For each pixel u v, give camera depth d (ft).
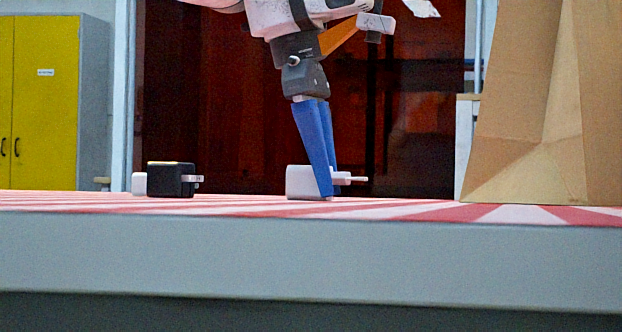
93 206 2.141
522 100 5.098
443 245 1.582
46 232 1.671
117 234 1.654
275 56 4.330
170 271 1.641
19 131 27.754
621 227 1.555
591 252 1.551
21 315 1.708
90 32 27.989
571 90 4.904
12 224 1.679
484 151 5.115
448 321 1.610
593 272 1.550
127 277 1.651
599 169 4.900
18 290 1.680
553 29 5.131
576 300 1.552
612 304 1.545
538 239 1.562
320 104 4.424
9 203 2.295
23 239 1.676
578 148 4.853
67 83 27.569
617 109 5.027
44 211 1.715
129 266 1.650
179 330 1.670
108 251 1.656
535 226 1.566
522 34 5.096
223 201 3.481
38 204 2.243
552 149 5.012
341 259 1.603
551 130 5.029
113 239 1.655
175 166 4.113
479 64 13.984
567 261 1.555
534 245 1.563
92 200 3.048
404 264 1.589
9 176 27.770
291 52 4.283
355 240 1.601
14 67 27.818
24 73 27.769
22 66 27.782
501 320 1.599
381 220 1.605
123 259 1.652
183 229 1.639
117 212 1.679
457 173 9.923
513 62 5.097
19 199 2.955
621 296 1.544
